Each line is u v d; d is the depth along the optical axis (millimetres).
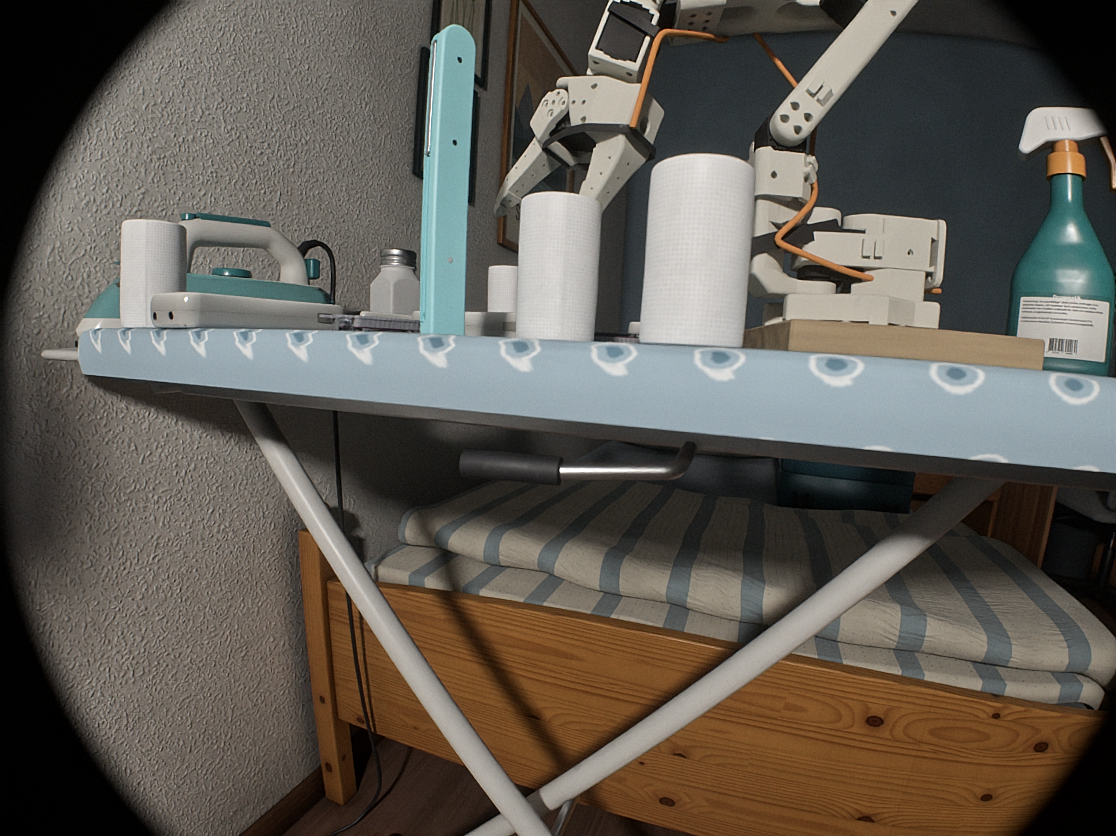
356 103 865
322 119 800
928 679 641
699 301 202
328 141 820
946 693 558
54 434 487
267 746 800
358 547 1001
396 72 948
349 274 910
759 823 650
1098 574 1696
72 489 511
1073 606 674
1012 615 664
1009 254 2129
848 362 175
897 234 295
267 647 800
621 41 275
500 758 770
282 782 830
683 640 653
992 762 545
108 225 518
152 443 605
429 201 268
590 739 714
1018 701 541
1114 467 150
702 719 657
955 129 2126
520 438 1678
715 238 199
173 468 635
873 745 591
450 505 1067
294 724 859
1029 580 772
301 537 822
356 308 937
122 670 568
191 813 646
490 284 516
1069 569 1902
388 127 953
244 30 631
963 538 988
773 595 727
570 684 712
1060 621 630
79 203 478
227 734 724
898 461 237
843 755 604
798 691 613
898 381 167
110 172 506
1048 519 1734
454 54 258
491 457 229
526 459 227
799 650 705
